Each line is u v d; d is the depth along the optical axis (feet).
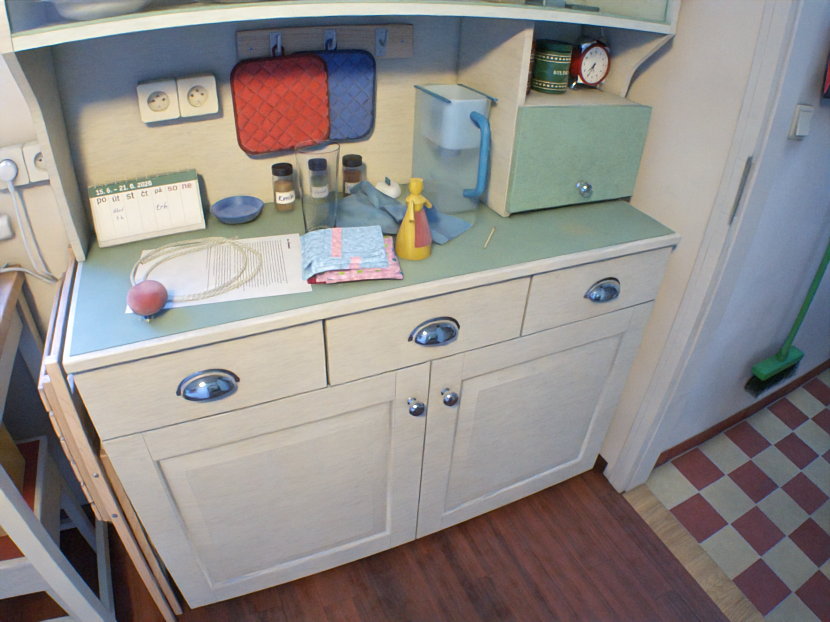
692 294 3.937
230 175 3.509
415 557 4.591
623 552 4.628
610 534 4.800
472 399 3.696
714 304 3.907
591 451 4.915
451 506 4.422
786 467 5.410
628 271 3.647
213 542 3.414
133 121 3.043
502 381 3.721
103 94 2.874
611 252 3.384
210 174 3.446
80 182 3.088
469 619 4.104
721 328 4.451
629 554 4.607
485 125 3.147
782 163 3.557
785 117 3.088
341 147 3.735
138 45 2.814
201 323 2.528
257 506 3.386
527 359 3.693
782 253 4.278
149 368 2.504
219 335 2.522
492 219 3.626
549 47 3.417
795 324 4.895
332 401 3.137
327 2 2.338
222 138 3.350
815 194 4.037
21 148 2.773
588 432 4.708
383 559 4.561
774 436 5.830
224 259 3.039
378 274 2.865
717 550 4.579
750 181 3.324
